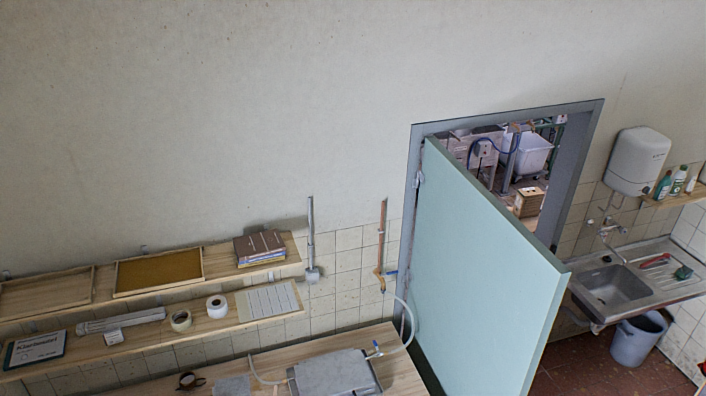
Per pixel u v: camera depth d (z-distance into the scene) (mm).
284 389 2619
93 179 2027
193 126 2038
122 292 2062
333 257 2679
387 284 2933
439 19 2125
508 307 1934
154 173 2096
